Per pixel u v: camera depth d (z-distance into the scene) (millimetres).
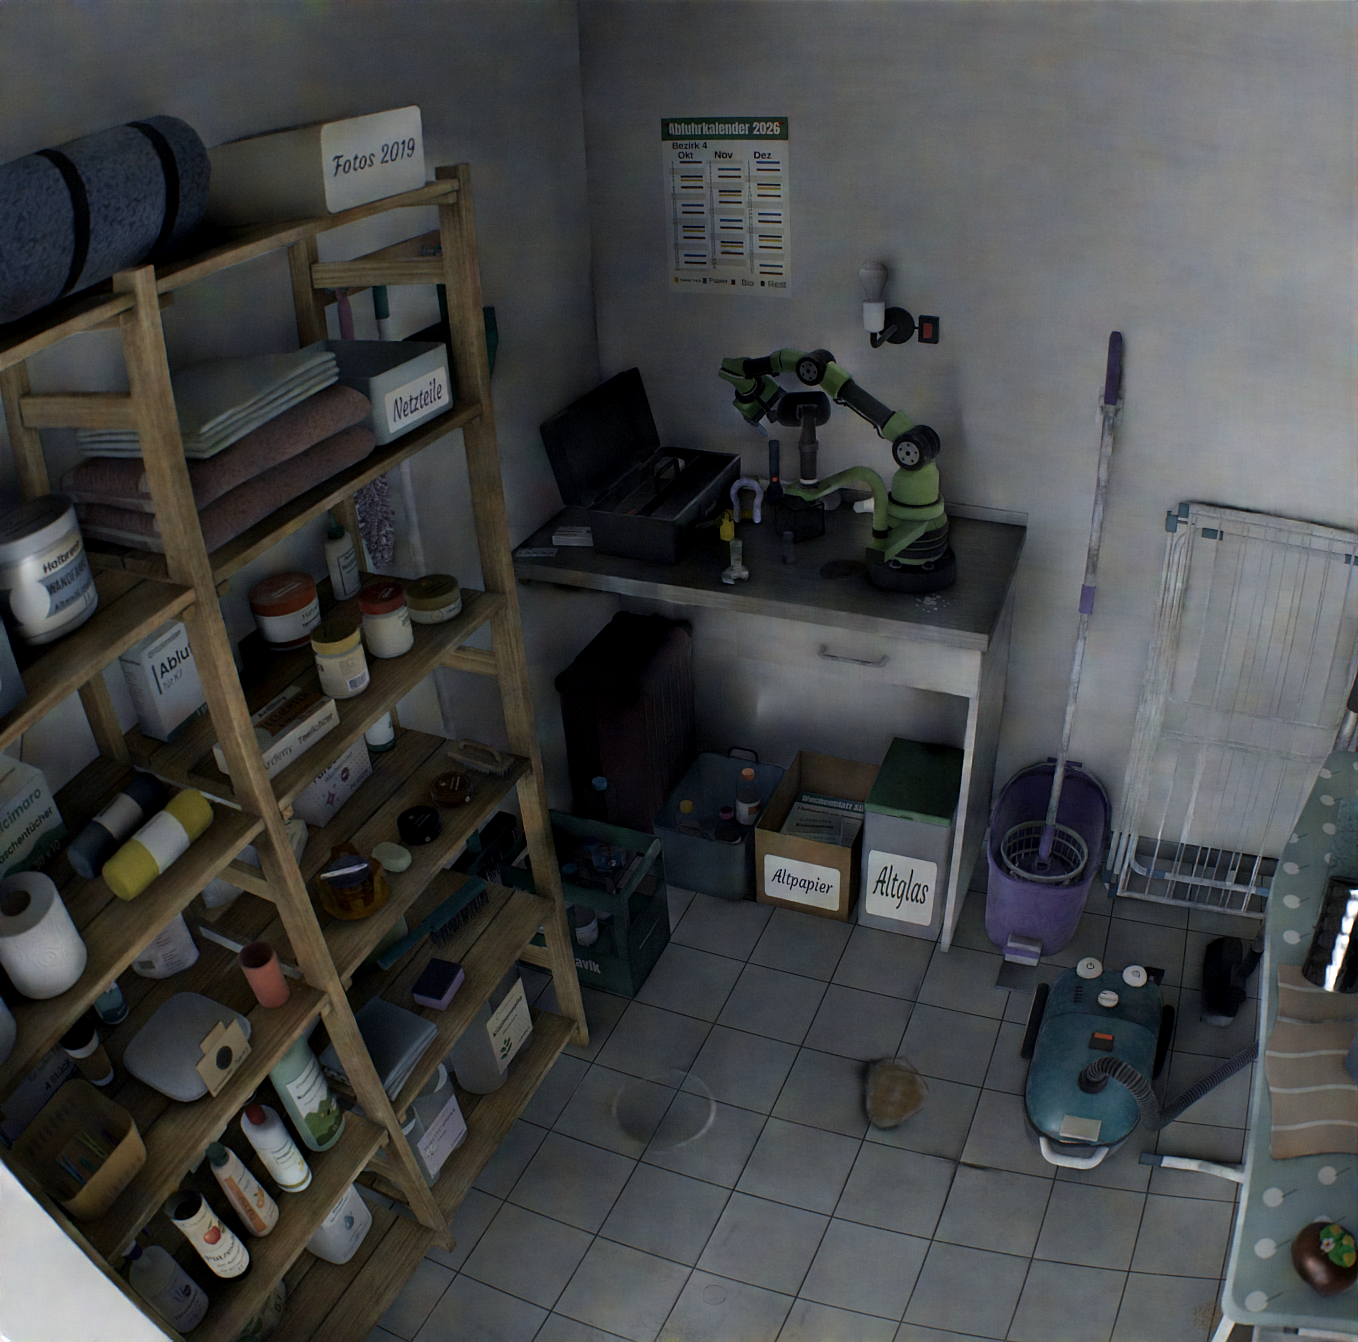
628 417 2662
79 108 1121
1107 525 2412
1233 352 2102
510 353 2319
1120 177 2016
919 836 2442
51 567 1010
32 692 950
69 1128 1161
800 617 2213
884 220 2263
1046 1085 1968
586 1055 2329
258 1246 1395
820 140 2221
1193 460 2256
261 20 1389
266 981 1395
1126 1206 1876
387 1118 1628
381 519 1908
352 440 1381
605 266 2562
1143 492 2340
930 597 2206
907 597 2209
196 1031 1339
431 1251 1870
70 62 1073
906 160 2176
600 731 2689
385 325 1823
